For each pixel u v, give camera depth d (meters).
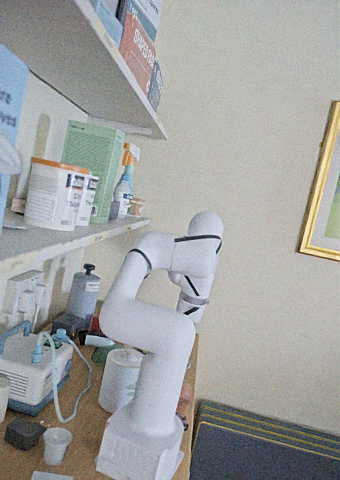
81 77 0.777
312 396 1.501
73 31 0.533
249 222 1.465
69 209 0.689
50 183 0.665
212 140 1.451
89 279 1.268
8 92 0.457
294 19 1.382
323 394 1.496
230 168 1.453
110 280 1.542
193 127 1.454
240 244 1.476
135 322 0.683
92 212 0.916
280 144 1.427
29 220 0.681
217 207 1.472
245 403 1.532
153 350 0.687
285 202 1.444
